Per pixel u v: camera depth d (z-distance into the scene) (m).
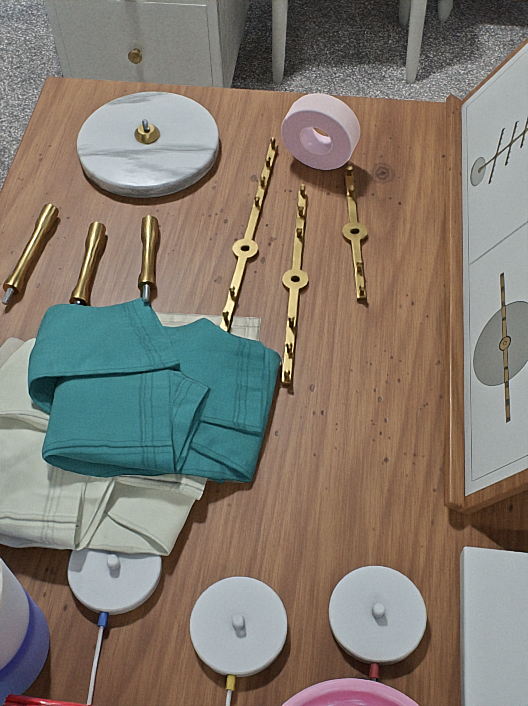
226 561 0.602
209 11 1.807
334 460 0.645
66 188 0.811
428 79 2.216
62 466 0.604
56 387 0.632
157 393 0.640
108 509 0.606
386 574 0.583
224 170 0.821
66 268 0.756
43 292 0.741
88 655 0.567
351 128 0.774
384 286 0.738
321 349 0.702
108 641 0.572
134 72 1.957
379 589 0.577
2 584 0.480
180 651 0.568
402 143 0.837
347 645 0.557
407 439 0.654
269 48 2.301
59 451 0.597
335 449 0.650
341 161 0.799
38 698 0.509
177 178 0.793
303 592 0.588
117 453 0.603
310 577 0.594
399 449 0.649
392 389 0.679
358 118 0.859
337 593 0.576
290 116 0.780
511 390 0.615
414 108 0.866
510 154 0.737
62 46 1.925
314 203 0.794
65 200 0.803
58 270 0.755
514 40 2.300
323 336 0.709
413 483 0.633
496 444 0.606
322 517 0.619
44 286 0.745
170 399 0.638
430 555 0.602
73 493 0.602
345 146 0.782
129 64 1.940
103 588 0.581
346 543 0.608
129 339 0.682
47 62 2.285
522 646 0.548
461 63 2.250
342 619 0.567
